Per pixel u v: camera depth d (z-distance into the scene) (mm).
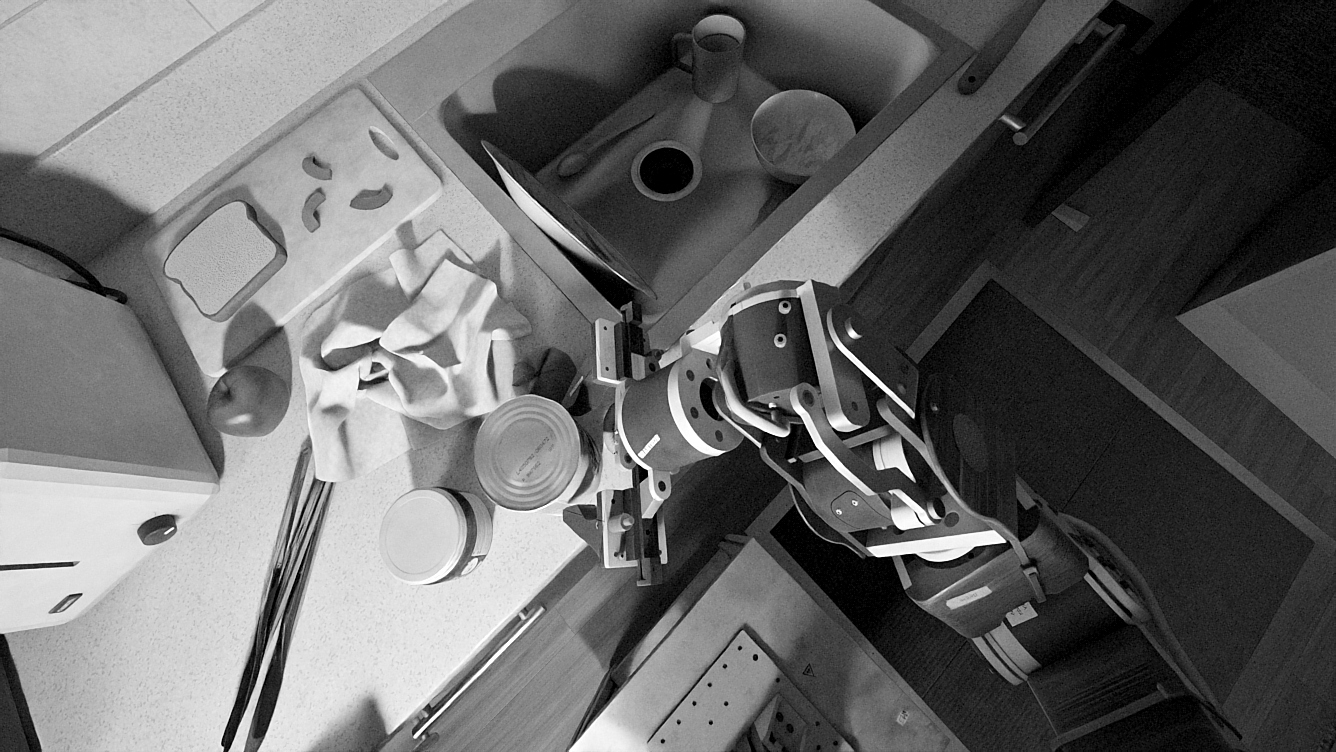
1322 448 1216
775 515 1254
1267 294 1141
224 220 508
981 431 225
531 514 413
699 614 775
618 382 331
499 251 497
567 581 925
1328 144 1505
